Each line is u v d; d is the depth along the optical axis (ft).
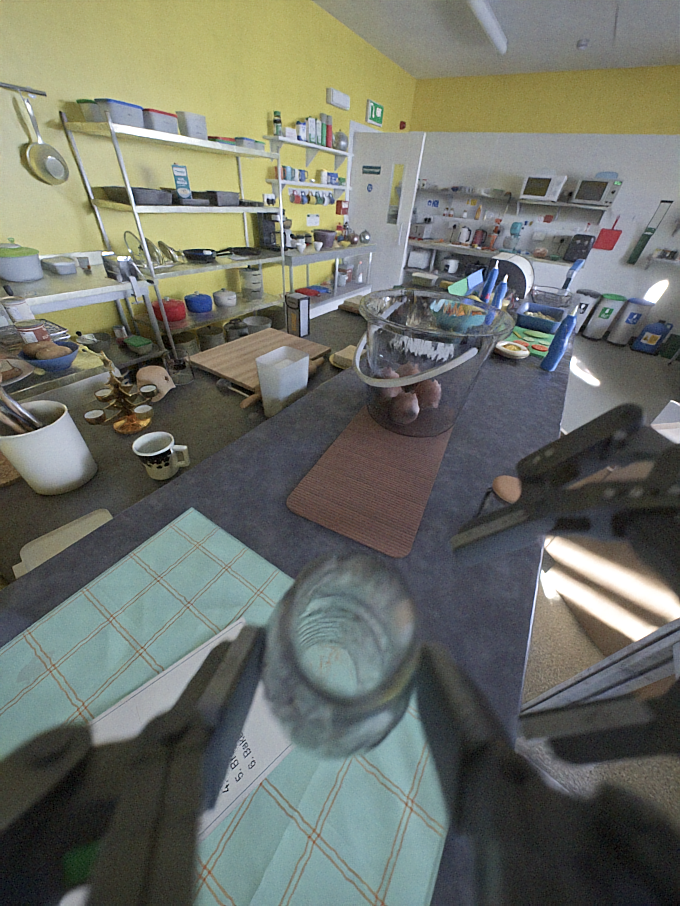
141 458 2.163
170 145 7.356
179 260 8.243
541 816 0.174
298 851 0.885
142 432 2.753
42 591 1.371
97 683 1.139
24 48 5.345
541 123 13.111
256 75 8.614
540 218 14.567
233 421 2.975
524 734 0.341
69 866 0.167
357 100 11.992
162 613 1.335
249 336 4.357
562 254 14.545
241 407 3.044
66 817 0.167
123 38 6.262
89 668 1.172
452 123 14.562
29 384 3.207
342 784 0.991
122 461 2.465
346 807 0.955
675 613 3.505
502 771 0.198
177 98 7.357
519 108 13.229
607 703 0.318
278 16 8.499
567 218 14.096
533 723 0.338
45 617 1.291
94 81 6.161
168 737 0.193
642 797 0.191
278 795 0.963
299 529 1.714
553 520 0.482
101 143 6.583
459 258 17.098
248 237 10.358
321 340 4.696
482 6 8.188
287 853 0.881
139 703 1.101
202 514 1.743
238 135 8.833
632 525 0.395
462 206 15.895
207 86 7.762
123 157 6.962
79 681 1.140
